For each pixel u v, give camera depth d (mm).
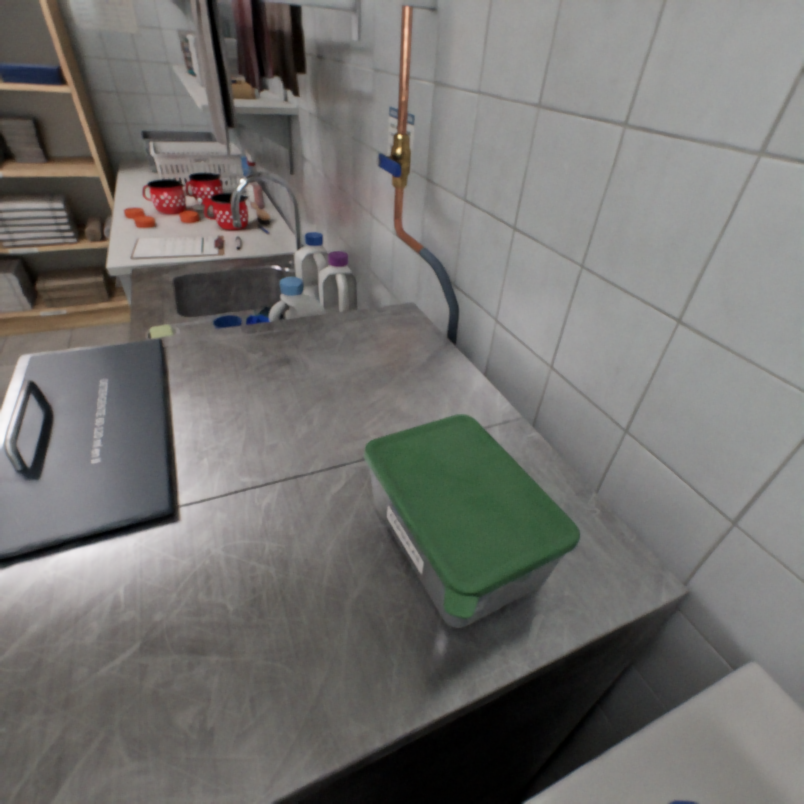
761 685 406
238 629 410
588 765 351
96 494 500
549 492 566
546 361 684
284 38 1178
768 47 361
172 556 462
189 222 2052
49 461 532
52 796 317
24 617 406
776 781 353
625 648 510
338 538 493
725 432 456
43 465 526
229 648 397
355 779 370
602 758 355
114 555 458
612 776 346
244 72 1188
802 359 383
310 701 370
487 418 670
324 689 378
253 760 338
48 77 2279
